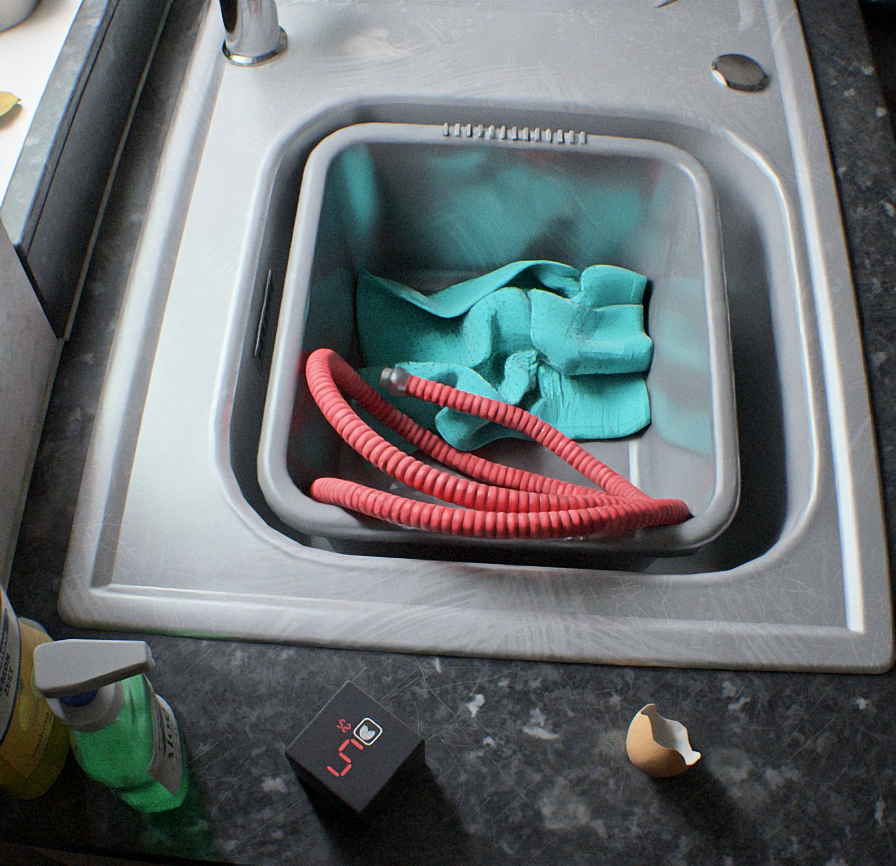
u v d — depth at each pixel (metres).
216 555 0.673
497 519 0.644
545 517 0.645
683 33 0.865
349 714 0.578
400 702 0.633
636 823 0.604
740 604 0.661
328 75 0.839
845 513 0.683
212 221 0.778
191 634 0.647
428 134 0.822
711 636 0.645
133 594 0.657
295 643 0.646
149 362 0.728
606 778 0.615
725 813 0.606
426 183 0.858
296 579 0.667
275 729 0.626
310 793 0.612
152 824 0.603
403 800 0.610
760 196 0.821
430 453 0.865
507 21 0.867
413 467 0.662
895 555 0.670
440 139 0.822
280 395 0.727
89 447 0.697
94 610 0.650
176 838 0.600
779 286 0.785
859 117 0.826
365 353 0.908
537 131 0.821
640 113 0.826
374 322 0.913
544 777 0.616
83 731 0.486
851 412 0.707
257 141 0.810
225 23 0.817
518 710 0.632
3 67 0.709
